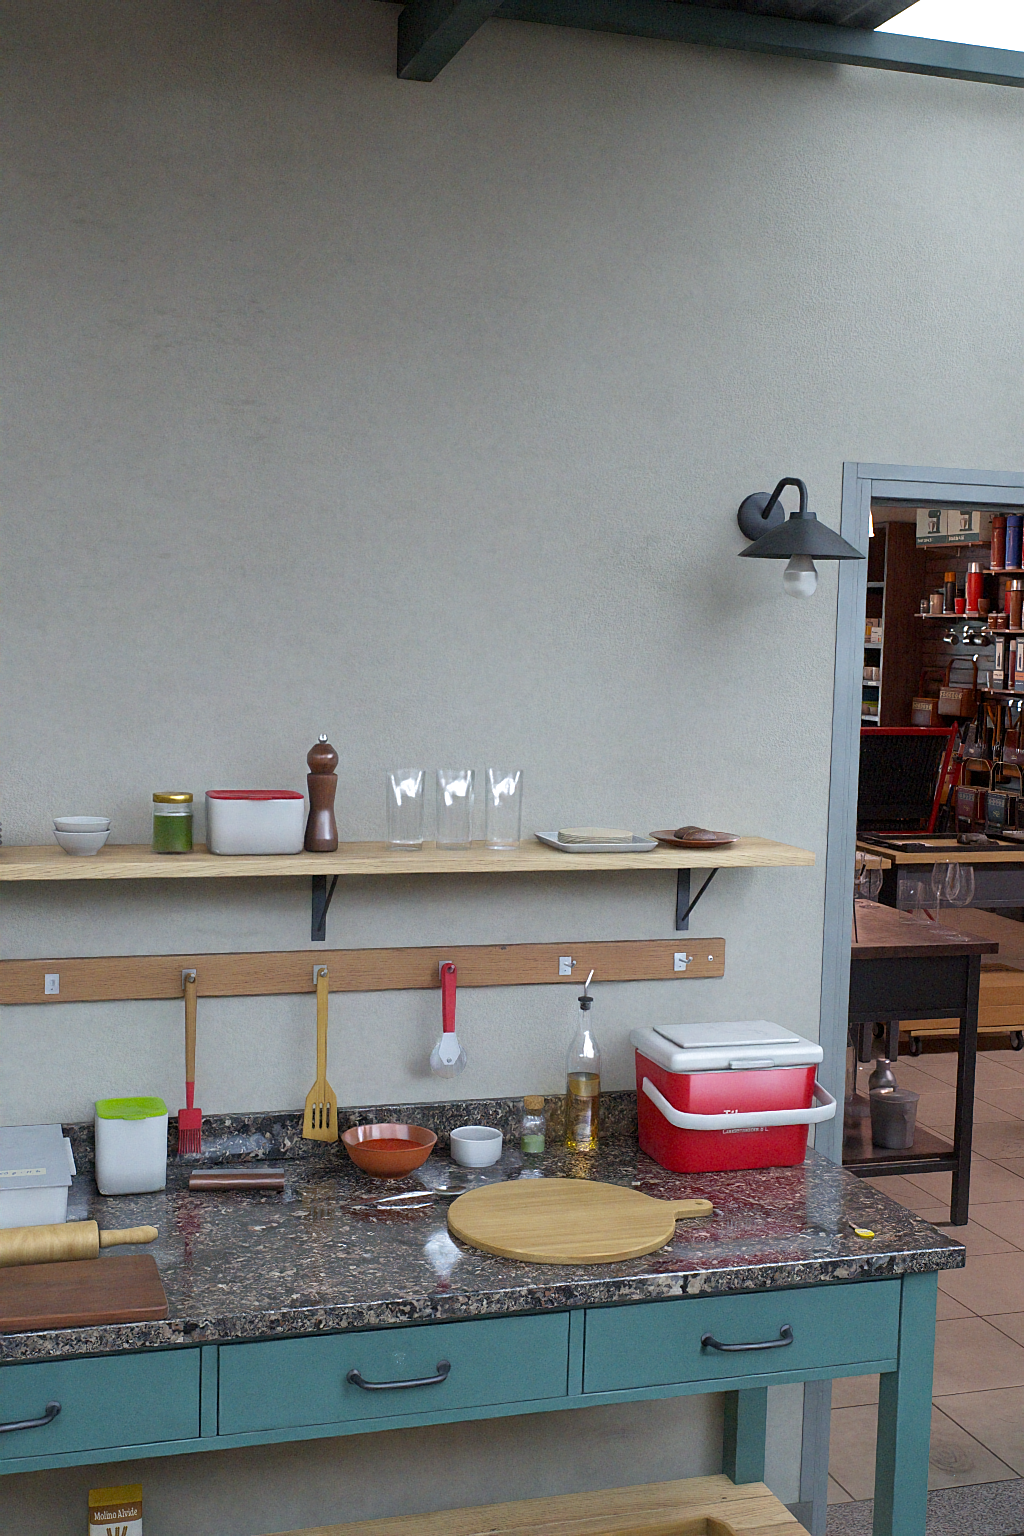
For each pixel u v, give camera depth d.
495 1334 2.463
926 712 12.118
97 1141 2.763
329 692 2.946
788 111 3.102
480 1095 3.090
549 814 3.083
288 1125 2.967
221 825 2.748
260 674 2.909
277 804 2.769
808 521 2.962
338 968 2.971
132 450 2.816
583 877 3.112
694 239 3.070
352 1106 3.013
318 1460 3.059
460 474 2.981
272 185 2.845
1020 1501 3.645
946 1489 3.688
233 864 2.700
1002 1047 7.642
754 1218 2.735
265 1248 2.549
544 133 2.973
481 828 3.047
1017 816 10.913
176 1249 2.535
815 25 2.990
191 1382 2.338
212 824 2.756
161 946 2.899
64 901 2.846
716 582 3.139
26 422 2.763
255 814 2.760
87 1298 2.300
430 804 3.016
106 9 2.745
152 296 2.804
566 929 3.111
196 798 2.895
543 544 3.036
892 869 7.325
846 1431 3.942
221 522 2.868
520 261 2.980
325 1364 2.392
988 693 11.718
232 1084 2.955
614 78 3.001
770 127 3.094
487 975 3.052
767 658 3.182
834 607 3.214
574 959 3.098
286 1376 2.377
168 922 2.899
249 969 2.925
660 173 3.041
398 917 3.017
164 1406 2.330
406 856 2.808
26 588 2.785
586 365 3.031
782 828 3.221
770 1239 2.643
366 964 2.985
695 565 3.124
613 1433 3.226
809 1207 2.794
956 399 3.251
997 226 3.245
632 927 3.149
